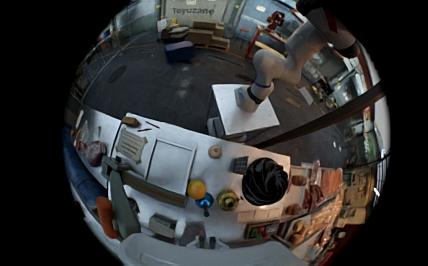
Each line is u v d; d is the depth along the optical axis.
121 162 0.258
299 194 0.705
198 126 1.305
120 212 0.064
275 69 0.307
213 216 0.339
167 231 0.231
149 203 0.279
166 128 0.391
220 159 0.420
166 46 1.223
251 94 0.506
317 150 1.968
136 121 0.345
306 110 2.271
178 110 1.288
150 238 0.051
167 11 1.169
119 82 1.065
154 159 0.295
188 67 1.558
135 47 1.388
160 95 1.268
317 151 1.957
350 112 0.185
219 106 0.583
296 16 0.850
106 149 0.325
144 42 1.526
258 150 0.481
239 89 0.619
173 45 1.269
